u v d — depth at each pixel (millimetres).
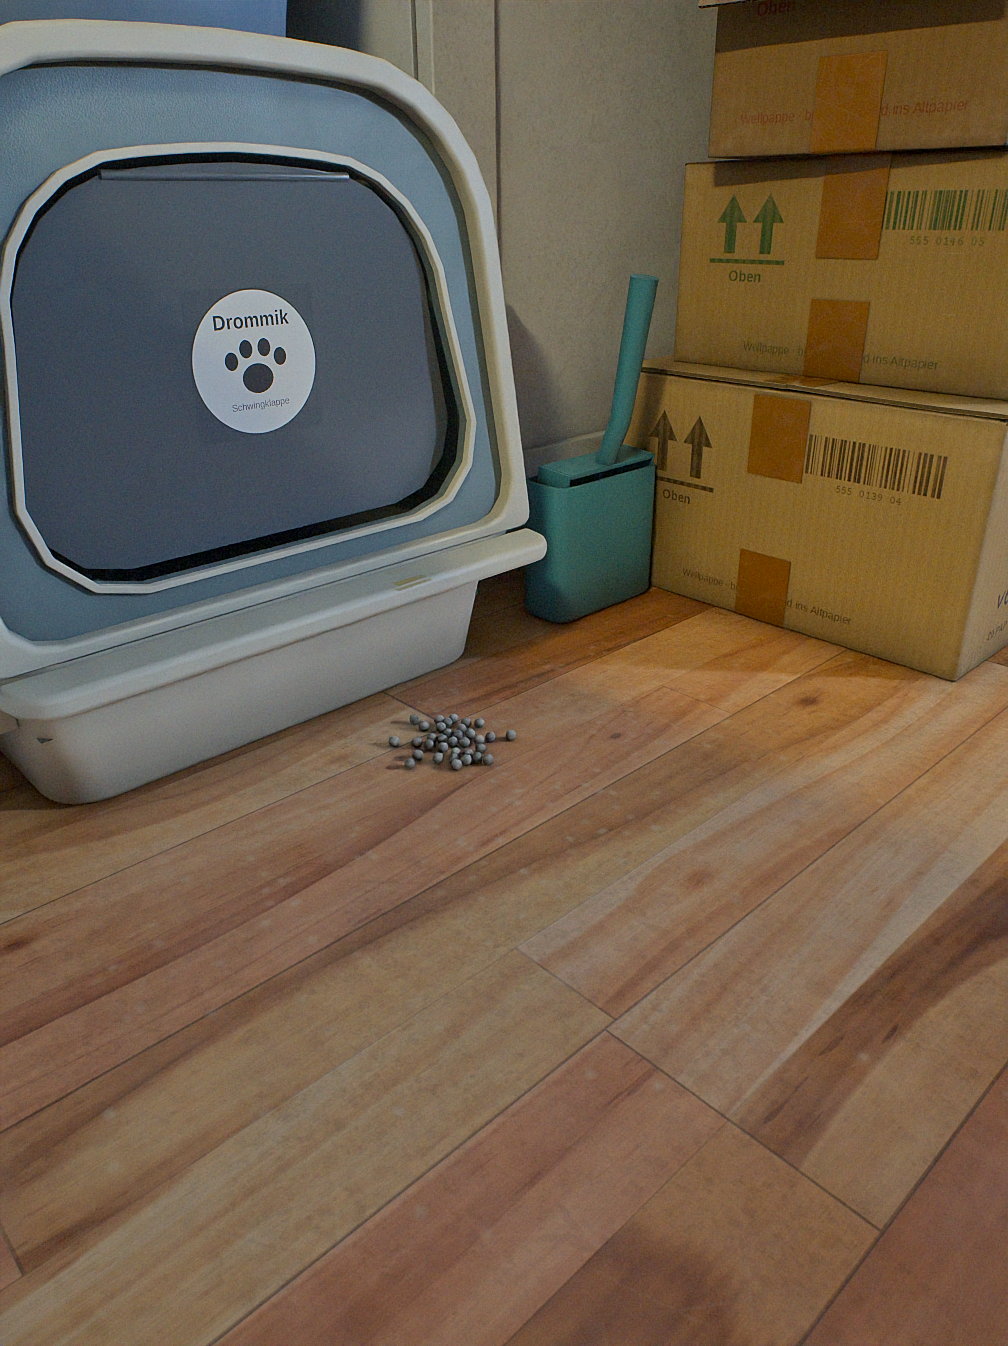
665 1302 321
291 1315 318
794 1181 360
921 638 734
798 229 754
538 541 698
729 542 835
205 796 599
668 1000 442
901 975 454
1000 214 651
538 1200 354
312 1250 338
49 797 587
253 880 524
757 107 721
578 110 808
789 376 787
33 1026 432
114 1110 391
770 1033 424
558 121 797
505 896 509
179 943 480
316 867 534
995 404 676
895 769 618
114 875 529
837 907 498
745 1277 328
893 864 530
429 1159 370
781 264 772
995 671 744
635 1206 351
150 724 589
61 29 453
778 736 658
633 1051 416
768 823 566
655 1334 312
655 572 907
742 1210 350
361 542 643
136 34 475
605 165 847
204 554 838
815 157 730
